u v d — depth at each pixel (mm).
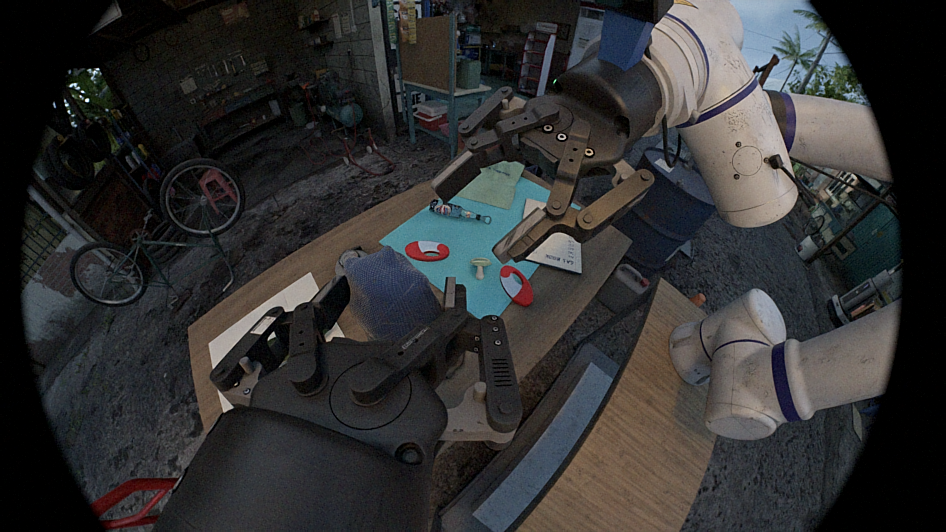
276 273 461
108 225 1009
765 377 219
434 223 552
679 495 316
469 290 452
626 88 105
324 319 133
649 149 1171
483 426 74
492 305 435
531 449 822
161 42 1214
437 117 2284
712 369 361
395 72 2160
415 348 92
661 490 334
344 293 159
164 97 1796
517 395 78
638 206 1174
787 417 163
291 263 478
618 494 348
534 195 629
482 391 80
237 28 1975
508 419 69
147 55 1162
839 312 1137
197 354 333
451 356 119
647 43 89
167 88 1750
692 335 486
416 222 553
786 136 125
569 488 370
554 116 134
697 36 83
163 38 1198
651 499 326
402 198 608
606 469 386
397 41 1695
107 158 986
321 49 2583
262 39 2405
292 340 90
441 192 164
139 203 1576
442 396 343
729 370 305
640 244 1262
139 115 1600
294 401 70
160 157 2192
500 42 4832
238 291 428
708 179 173
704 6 76
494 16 4369
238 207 1389
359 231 536
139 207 1563
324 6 1821
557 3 3226
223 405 289
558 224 129
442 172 158
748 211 144
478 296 445
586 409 910
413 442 63
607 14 84
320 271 468
